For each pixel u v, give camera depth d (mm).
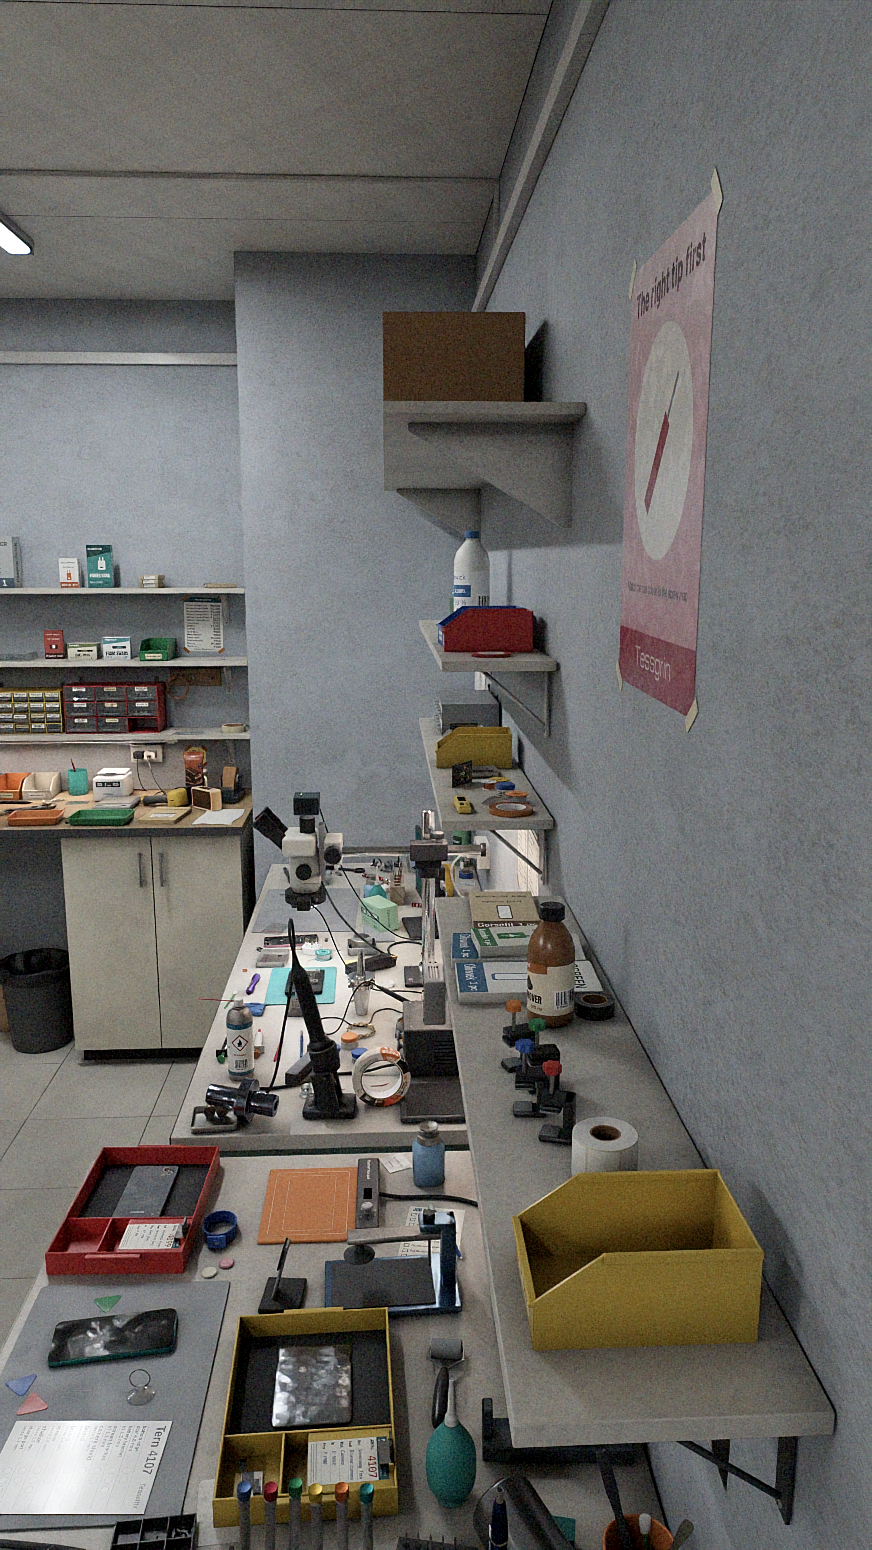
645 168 1219
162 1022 3875
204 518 4147
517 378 1987
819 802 746
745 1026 906
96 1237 1664
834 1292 729
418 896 3345
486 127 2392
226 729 4147
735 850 928
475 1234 1676
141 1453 1262
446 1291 1528
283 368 3434
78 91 2207
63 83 2170
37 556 4142
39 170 2658
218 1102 1990
